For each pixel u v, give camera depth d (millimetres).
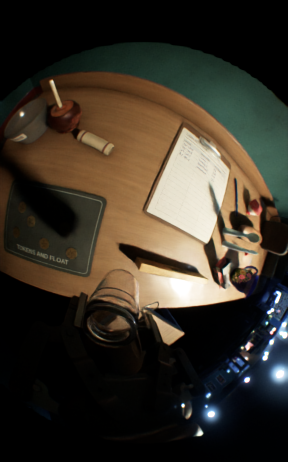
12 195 160
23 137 100
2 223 164
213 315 2150
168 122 224
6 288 310
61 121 121
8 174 140
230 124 177
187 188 280
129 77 99
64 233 224
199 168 277
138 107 191
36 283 227
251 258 486
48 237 216
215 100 119
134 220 266
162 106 203
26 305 506
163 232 293
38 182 182
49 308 986
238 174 332
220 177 304
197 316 1923
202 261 356
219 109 144
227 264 336
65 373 1202
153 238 289
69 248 234
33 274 220
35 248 210
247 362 3211
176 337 499
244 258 453
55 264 233
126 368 275
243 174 342
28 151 146
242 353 4214
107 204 242
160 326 432
